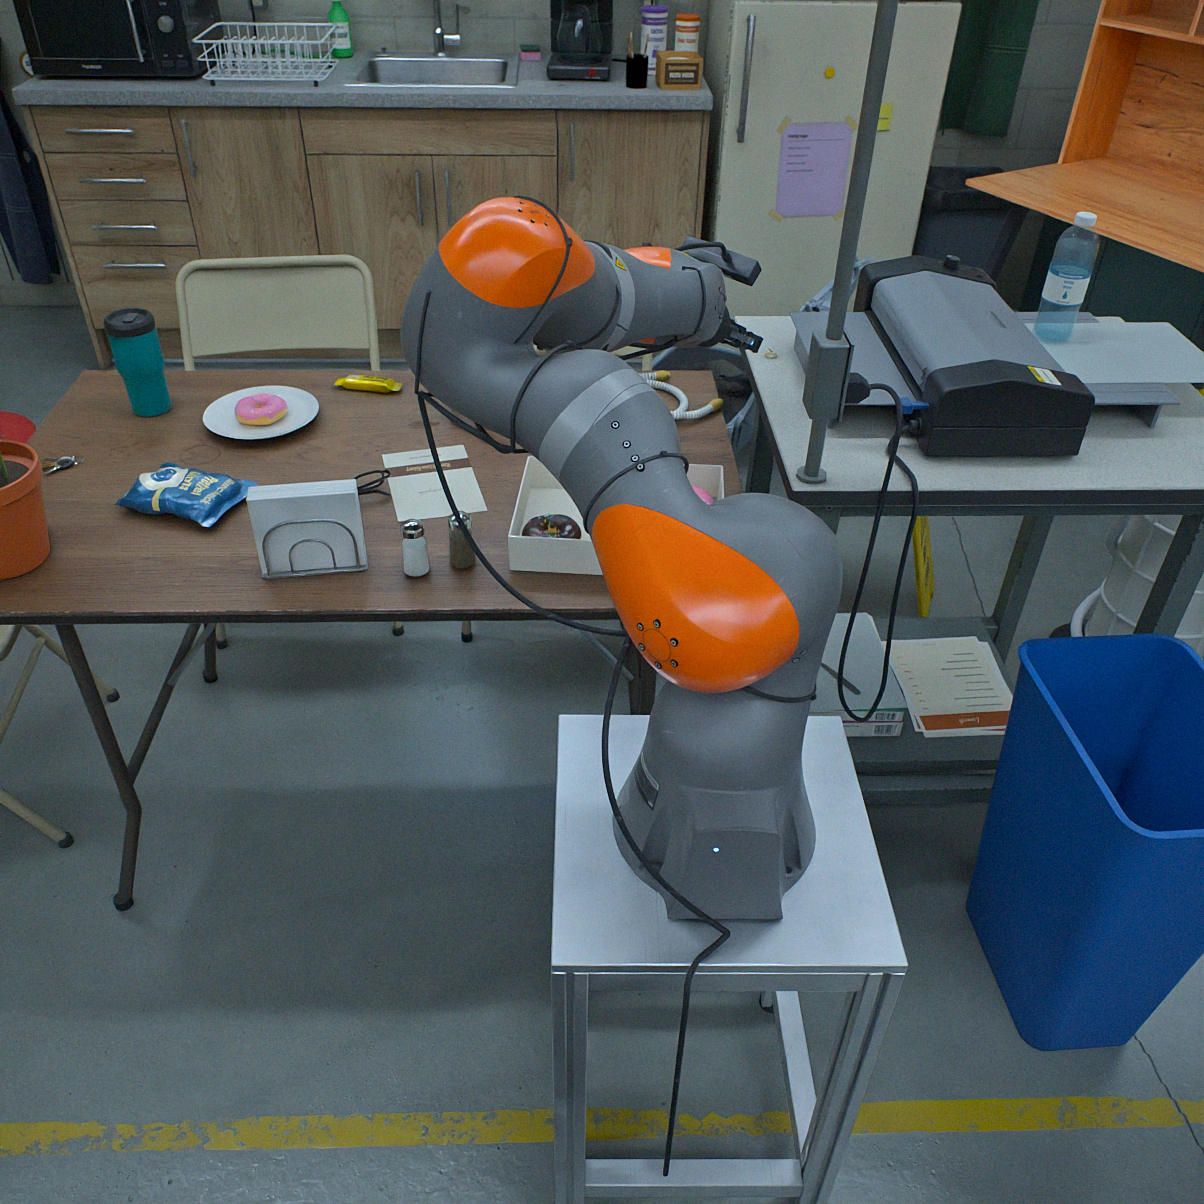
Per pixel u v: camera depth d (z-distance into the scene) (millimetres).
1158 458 1584
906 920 1949
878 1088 1696
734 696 1099
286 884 1992
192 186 3334
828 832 1261
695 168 3348
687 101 3189
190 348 2403
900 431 1451
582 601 1483
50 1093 1670
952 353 1583
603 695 2418
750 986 1146
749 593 947
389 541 1593
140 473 1737
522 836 2091
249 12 3542
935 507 1588
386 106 3171
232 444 1817
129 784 1823
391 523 1631
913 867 2045
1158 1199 1568
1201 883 1435
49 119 3201
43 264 3874
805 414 1679
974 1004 1816
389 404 1942
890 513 1592
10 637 1869
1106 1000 1641
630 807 1213
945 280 1807
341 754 2259
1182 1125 1656
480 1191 1563
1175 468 1562
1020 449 1560
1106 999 1639
